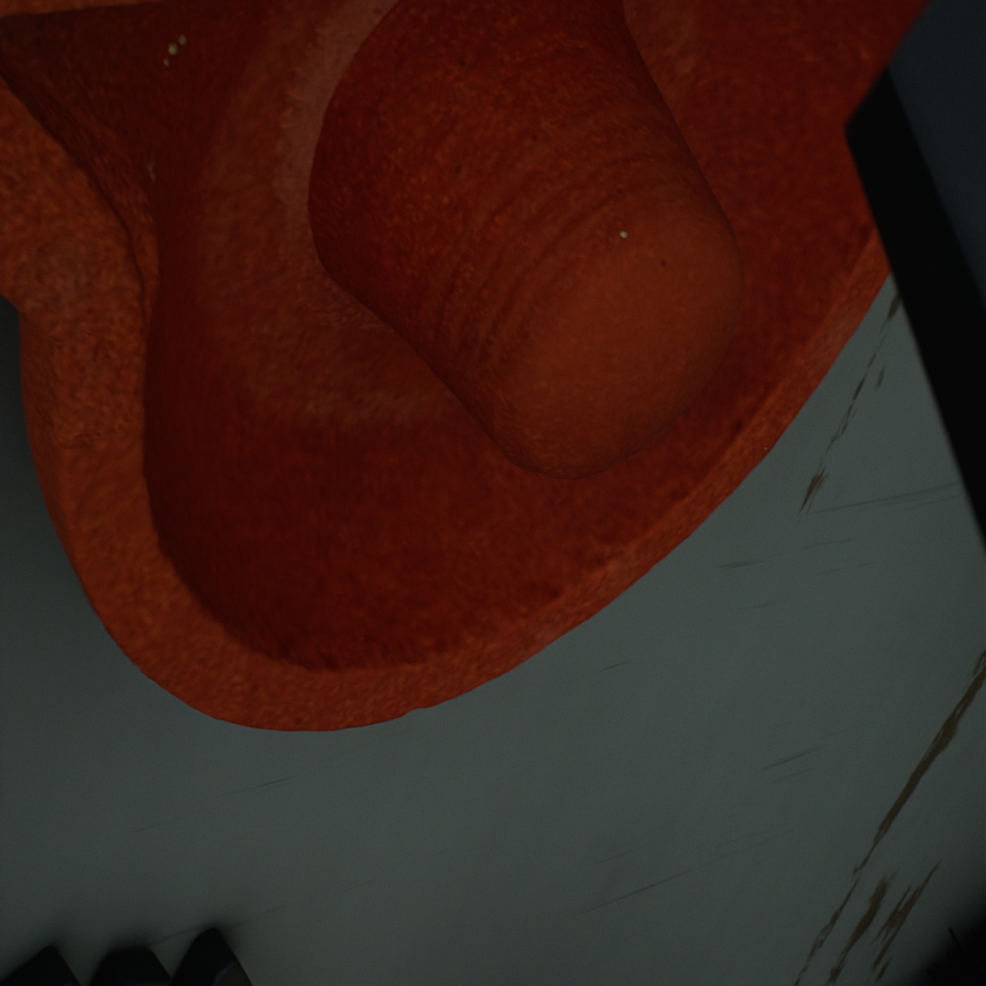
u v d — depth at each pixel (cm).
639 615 22.1
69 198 11.0
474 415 13.9
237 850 20.0
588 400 13.3
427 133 13.4
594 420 13.4
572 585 16.8
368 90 13.6
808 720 26.5
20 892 18.3
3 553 15.5
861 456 23.0
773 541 22.9
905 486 24.1
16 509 15.3
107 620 13.4
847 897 31.4
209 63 12.6
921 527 25.0
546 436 13.4
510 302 13.1
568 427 13.4
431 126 13.4
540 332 13.0
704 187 13.5
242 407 14.9
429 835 22.2
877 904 32.4
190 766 18.7
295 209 14.1
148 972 19.7
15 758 17.1
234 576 14.7
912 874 32.6
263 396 15.1
